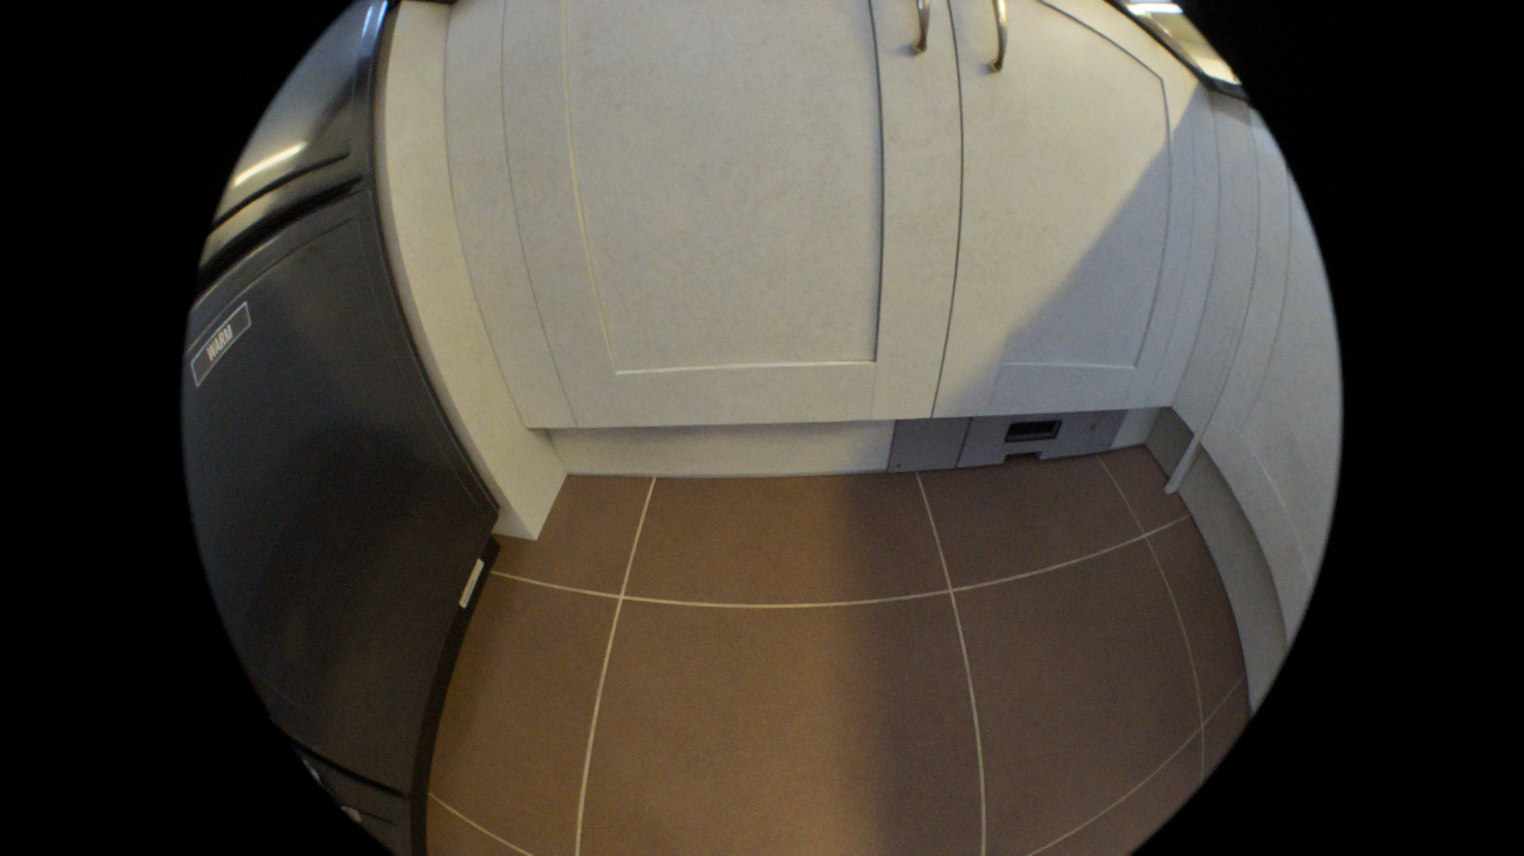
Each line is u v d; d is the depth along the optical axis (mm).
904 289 415
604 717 334
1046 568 447
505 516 527
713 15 236
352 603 162
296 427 133
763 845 201
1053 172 305
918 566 496
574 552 544
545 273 410
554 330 457
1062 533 488
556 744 290
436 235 322
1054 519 514
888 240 382
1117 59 154
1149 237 314
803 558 529
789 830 217
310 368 150
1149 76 140
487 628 414
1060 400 491
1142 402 481
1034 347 451
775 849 195
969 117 284
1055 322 425
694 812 238
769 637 433
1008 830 144
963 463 624
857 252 400
